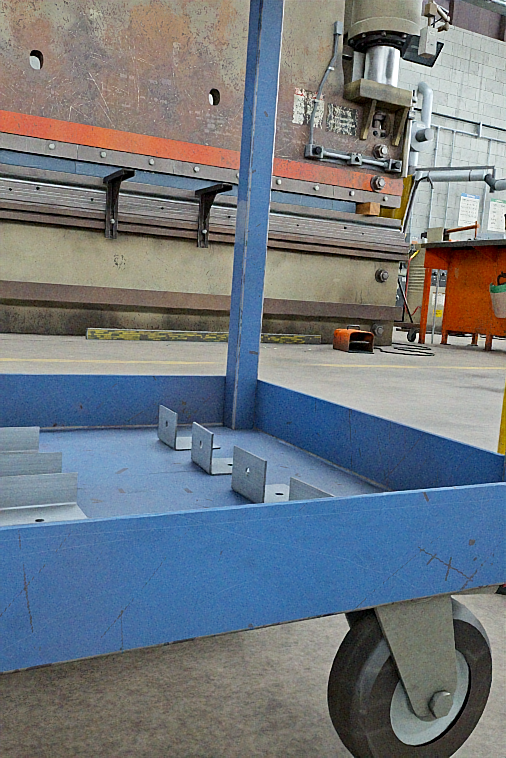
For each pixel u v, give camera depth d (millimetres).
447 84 11253
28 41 3801
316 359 3587
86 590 287
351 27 4818
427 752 451
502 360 4467
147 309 4278
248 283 775
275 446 718
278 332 4723
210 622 316
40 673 550
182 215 4223
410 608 418
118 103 4067
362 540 350
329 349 4378
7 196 3757
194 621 312
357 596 354
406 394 2429
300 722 510
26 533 272
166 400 780
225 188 4059
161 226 4199
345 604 351
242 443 722
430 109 10855
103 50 3987
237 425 794
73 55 3917
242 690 546
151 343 3882
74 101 3954
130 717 502
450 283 5842
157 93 4163
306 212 4721
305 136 4656
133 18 4038
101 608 291
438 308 8034
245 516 317
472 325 5610
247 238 767
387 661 424
